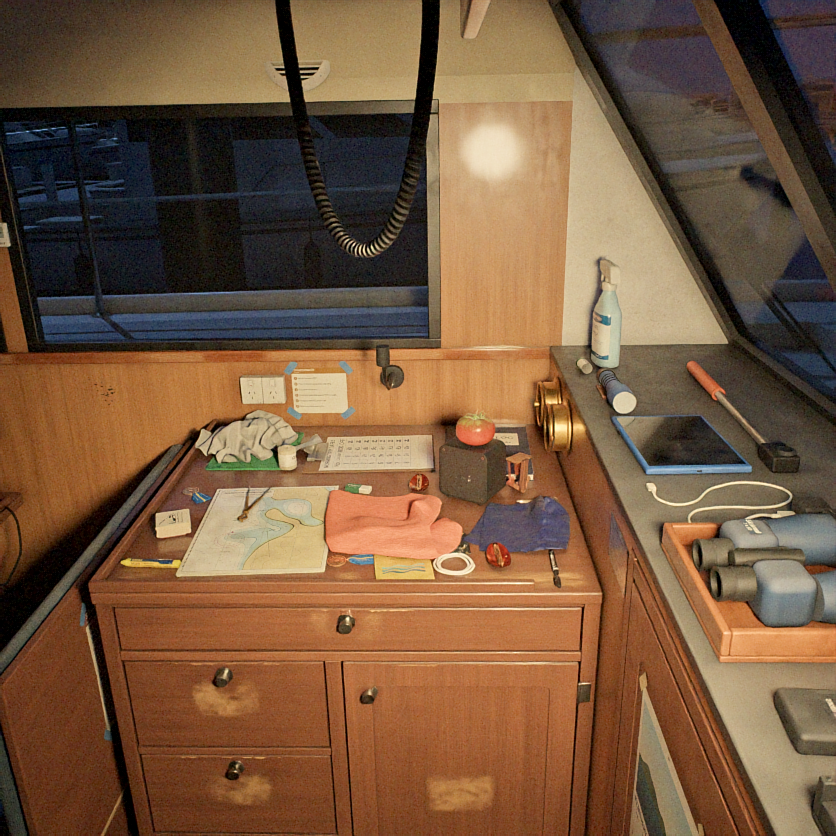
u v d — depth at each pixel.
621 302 2.043
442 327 2.079
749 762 0.733
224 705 1.513
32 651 1.337
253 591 1.406
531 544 1.526
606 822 1.394
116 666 1.486
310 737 1.534
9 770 1.316
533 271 2.021
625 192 1.947
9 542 2.345
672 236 1.954
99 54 1.844
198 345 2.111
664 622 1.009
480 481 1.683
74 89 1.898
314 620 1.439
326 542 1.561
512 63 1.842
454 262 2.018
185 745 1.551
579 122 1.893
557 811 1.580
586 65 1.776
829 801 0.656
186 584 1.404
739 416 1.515
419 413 2.166
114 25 1.798
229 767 1.565
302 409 2.171
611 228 1.978
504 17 1.772
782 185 1.030
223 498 1.753
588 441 1.541
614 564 1.306
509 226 1.983
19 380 2.164
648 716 1.086
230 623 1.446
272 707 1.511
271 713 1.517
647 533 1.138
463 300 2.052
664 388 1.740
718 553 0.975
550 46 1.814
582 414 1.599
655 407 1.628
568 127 1.897
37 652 1.353
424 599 1.402
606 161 1.922
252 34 1.807
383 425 2.171
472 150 1.922
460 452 1.689
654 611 1.044
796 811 0.681
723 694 0.819
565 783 1.554
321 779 1.571
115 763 1.666
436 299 2.049
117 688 1.504
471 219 1.979
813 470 1.327
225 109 1.900
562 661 1.460
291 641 1.457
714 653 0.882
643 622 1.101
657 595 1.044
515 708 1.497
